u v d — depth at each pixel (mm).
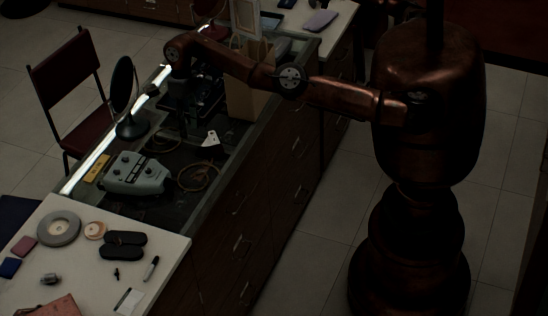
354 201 3421
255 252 2791
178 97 2128
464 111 2064
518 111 3829
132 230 2175
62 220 2217
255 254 2797
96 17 4849
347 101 2005
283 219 3039
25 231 2197
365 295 2788
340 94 2011
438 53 2079
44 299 1996
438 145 2126
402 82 2040
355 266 2891
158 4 4506
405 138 2144
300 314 2966
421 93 1994
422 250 2563
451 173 2226
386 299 2751
